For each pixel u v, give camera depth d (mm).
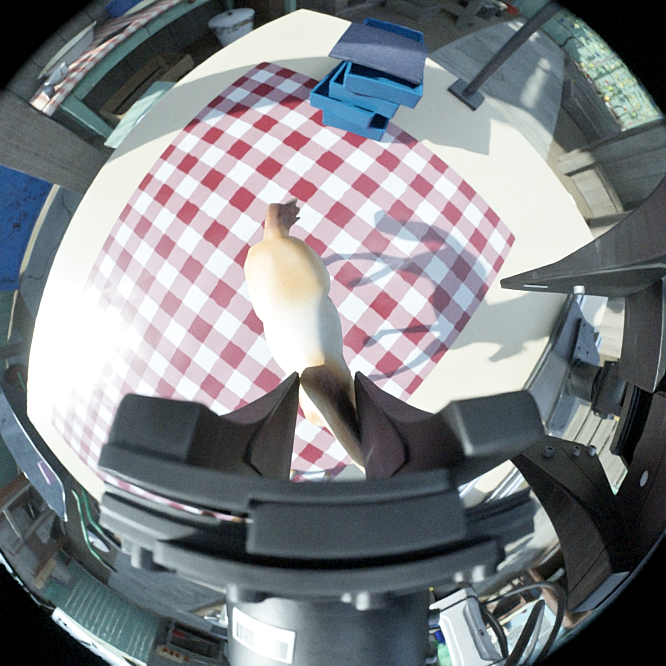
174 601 1361
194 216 282
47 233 914
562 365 302
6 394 529
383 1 764
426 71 269
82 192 292
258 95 264
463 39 892
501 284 107
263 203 287
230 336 302
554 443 82
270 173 282
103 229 273
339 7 723
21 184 523
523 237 311
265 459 74
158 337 296
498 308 320
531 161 297
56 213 906
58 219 915
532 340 331
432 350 319
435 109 281
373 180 291
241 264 294
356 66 189
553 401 309
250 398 312
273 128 274
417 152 288
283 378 312
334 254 299
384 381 320
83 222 266
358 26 151
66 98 249
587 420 1119
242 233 289
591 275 55
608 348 976
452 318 316
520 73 942
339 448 327
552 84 946
